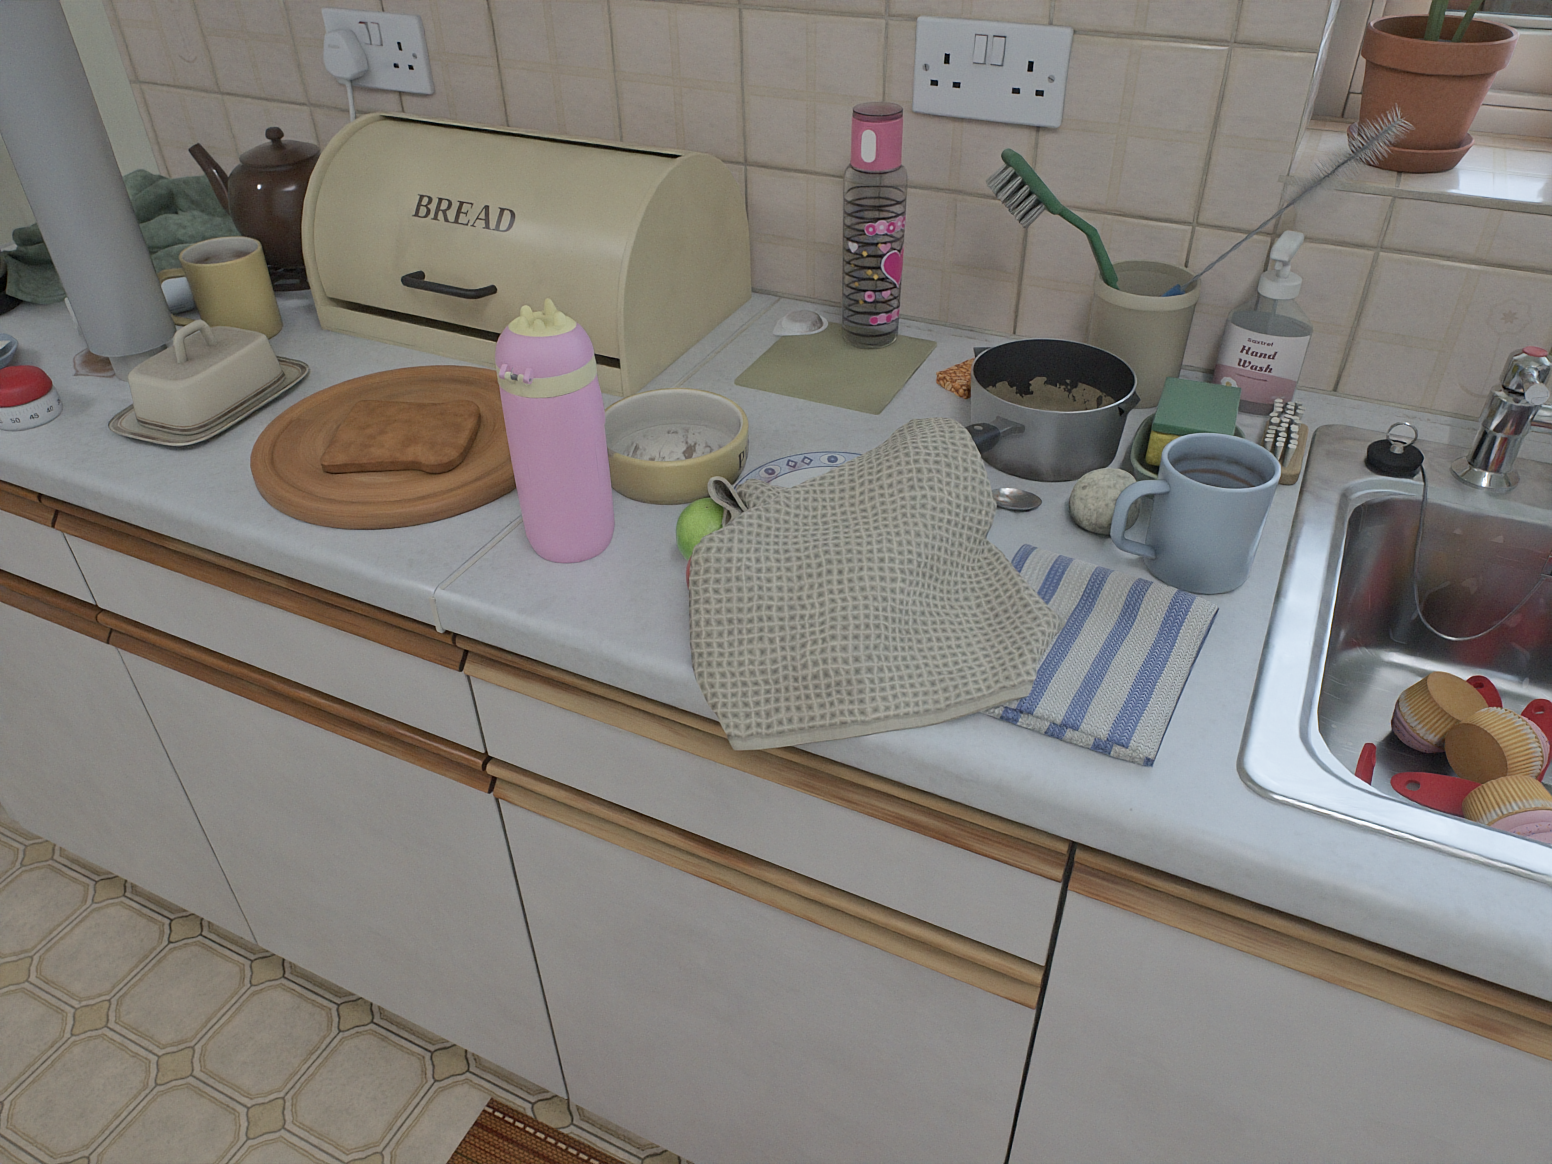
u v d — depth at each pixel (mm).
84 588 1183
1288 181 1016
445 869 1168
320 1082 1532
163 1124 1491
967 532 841
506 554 920
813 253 1267
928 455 844
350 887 1299
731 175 1193
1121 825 695
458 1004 1346
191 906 1574
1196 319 1120
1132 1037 827
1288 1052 763
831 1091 1066
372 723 1059
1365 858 661
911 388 1129
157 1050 1574
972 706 754
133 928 1735
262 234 1314
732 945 1002
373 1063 1552
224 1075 1543
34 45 980
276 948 1516
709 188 1159
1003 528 934
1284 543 909
